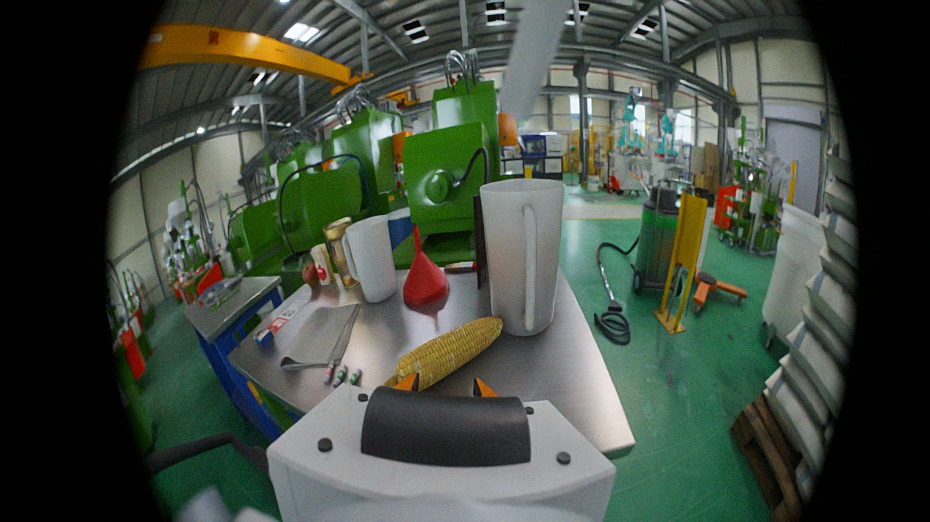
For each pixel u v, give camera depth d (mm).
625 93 10847
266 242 1747
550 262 287
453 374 278
